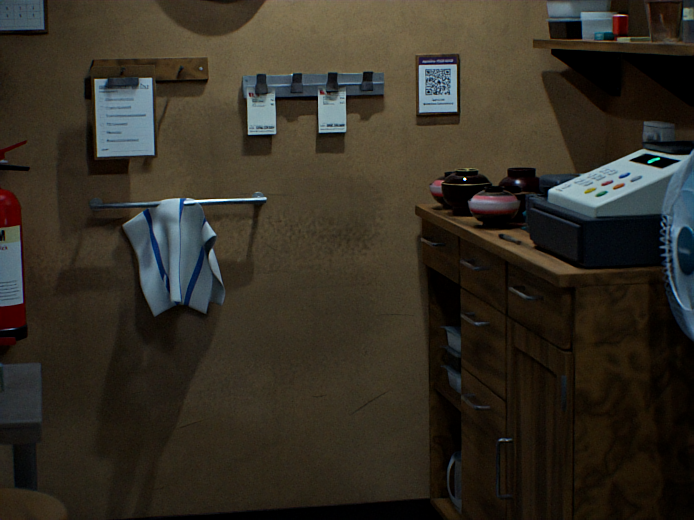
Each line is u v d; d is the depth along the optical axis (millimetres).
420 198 4459
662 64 3848
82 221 4301
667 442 3305
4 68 4208
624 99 4371
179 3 4266
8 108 4225
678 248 2975
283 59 4337
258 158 4362
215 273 4324
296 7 4323
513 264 3522
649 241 3274
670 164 3347
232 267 4391
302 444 4497
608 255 3262
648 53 3583
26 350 4322
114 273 4336
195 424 4434
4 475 4358
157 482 4437
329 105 4359
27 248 4285
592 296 3231
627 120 4356
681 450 3313
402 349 4510
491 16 4423
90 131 4271
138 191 4316
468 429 4024
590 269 3261
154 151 4254
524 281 3496
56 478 4385
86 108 4261
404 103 4413
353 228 4437
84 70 4246
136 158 4303
